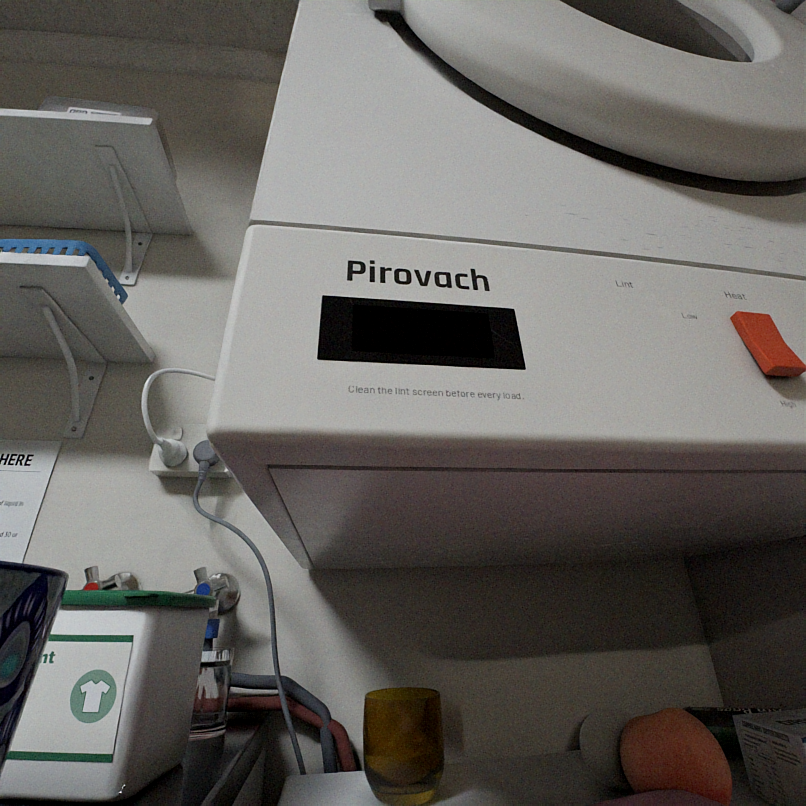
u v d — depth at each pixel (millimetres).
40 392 657
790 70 310
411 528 320
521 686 564
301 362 169
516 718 546
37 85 1016
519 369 182
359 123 257
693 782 281
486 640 585
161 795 264
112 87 1048
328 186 226
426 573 616
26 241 560
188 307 769
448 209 230
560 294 207
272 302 180
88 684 272
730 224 265
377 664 554
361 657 555
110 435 643
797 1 388
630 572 657
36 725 260
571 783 390
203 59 1107
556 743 538
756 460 195
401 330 182
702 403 188
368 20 327
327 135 247
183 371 577
